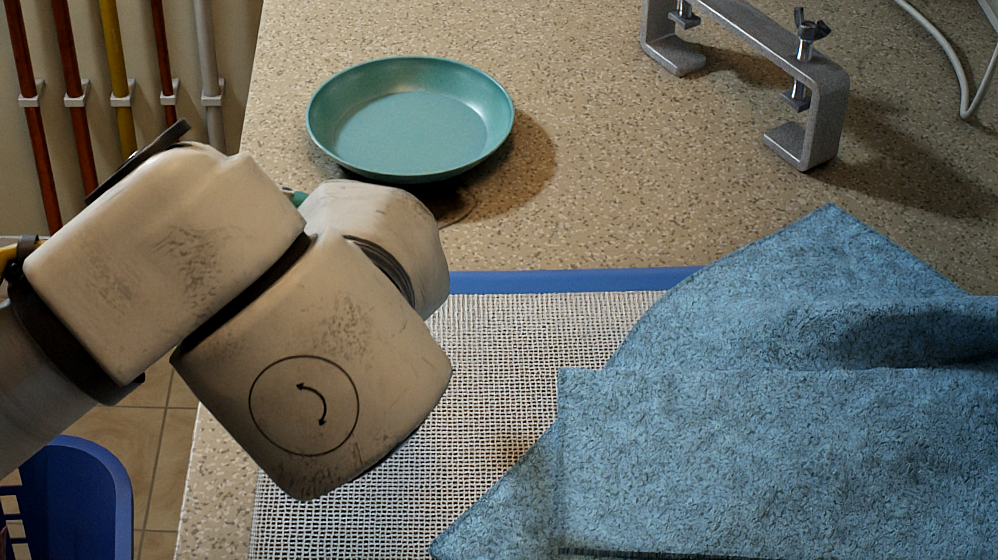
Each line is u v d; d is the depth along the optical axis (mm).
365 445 477
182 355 495
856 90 1047
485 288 893
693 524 698
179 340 485
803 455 730
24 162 2121
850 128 1007
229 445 799
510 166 1002
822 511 699
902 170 960
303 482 485
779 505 703
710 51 1107
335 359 478
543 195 972
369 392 478
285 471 487
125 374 484
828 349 797
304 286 483
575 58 1112
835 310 801
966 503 701
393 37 1155
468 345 855
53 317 489
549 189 977
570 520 713
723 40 1119
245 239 487
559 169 995
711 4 1022
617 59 1107
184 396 2050
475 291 891
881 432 737
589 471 744
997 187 933
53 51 2011
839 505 703
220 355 482
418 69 1083
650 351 829
